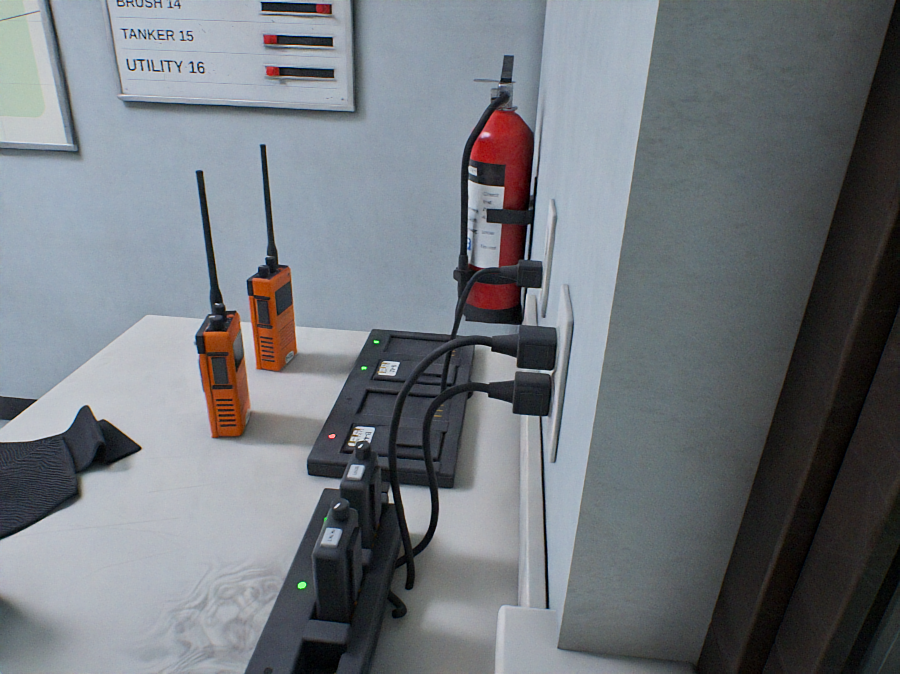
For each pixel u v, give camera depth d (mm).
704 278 271
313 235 1869
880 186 222
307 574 496
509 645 377
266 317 823
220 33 1638
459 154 1731
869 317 231
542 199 1000
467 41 1608
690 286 274
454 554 581
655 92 242
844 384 243
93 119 1781
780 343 281
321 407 790
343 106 1685
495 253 1305
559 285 562
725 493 318
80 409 713
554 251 654
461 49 1617
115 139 1800
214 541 583
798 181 251
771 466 292
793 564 283
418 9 1586
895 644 298
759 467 306
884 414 229
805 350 268
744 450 306
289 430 743
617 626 365
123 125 1780
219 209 1862
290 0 1585
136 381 826
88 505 617
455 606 529
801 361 271
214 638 492
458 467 695
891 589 240
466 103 1672
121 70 1700
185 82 1699
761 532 297
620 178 283
